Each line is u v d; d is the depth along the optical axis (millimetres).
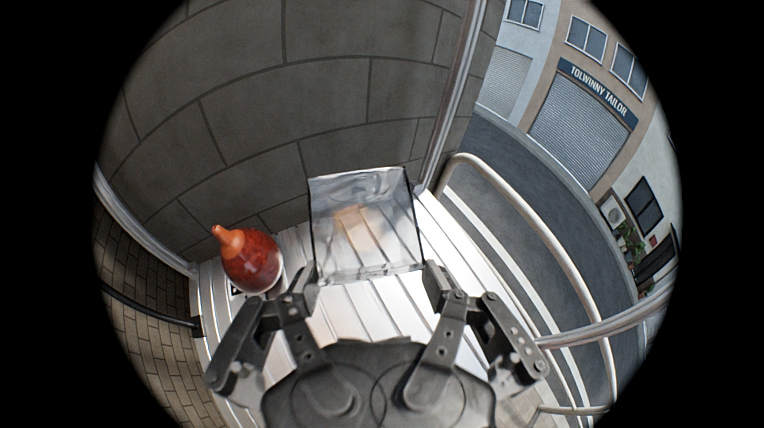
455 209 1739
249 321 53
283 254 376
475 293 368
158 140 112
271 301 74
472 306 78
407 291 367
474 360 265
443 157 777
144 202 132
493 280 390
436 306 92
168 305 193
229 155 278
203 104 159
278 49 181
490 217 1735
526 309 1114
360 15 192
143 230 111
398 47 292
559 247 417
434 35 286
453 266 409
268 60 188
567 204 2266
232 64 147
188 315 272
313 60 240
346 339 58
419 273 391
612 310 842
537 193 2223
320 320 301
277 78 229
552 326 969
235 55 137
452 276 399
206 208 310
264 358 52
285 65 217
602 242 1801
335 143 439
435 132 405
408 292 363
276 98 261
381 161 591
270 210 472
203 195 284
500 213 1796
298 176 450
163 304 171
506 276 1318
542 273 1346
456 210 1732
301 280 90
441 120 367
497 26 275
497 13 223
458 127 655
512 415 426
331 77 291
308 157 424
